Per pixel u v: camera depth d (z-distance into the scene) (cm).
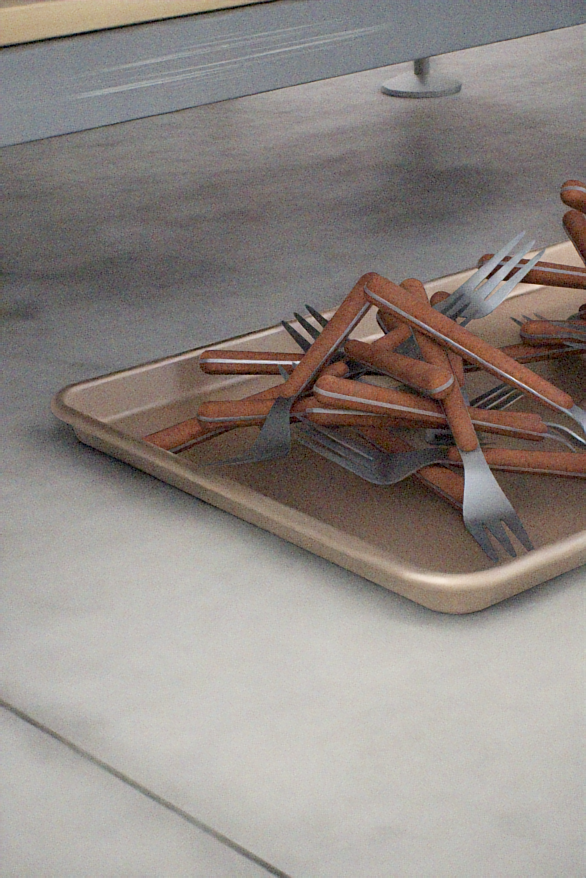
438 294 108.4
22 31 89.4
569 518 90.2
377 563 81.4
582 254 114.5
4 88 88.1
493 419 93.3
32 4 89.6
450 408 90.8
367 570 84.0
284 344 111.4
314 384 99.0
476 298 106.4
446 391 89.3
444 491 91.2
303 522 85.1
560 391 91.0
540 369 109.9
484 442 99.6
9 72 88.0
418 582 79.7
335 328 100.1
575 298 122.3
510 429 93.5
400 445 95.2
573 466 92.0
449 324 92.7
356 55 103.3
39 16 89.9
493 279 106.4
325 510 91.9
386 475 92.7
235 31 96.9
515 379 91.4
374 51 104.2
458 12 108.0
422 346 94.0
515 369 91.4
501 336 115.7
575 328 105.6
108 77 92.1
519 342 114.5
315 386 91.5
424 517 90.8
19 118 89.1
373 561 81.6
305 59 100.7
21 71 88.5
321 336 99.7
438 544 87.9
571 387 106.9
